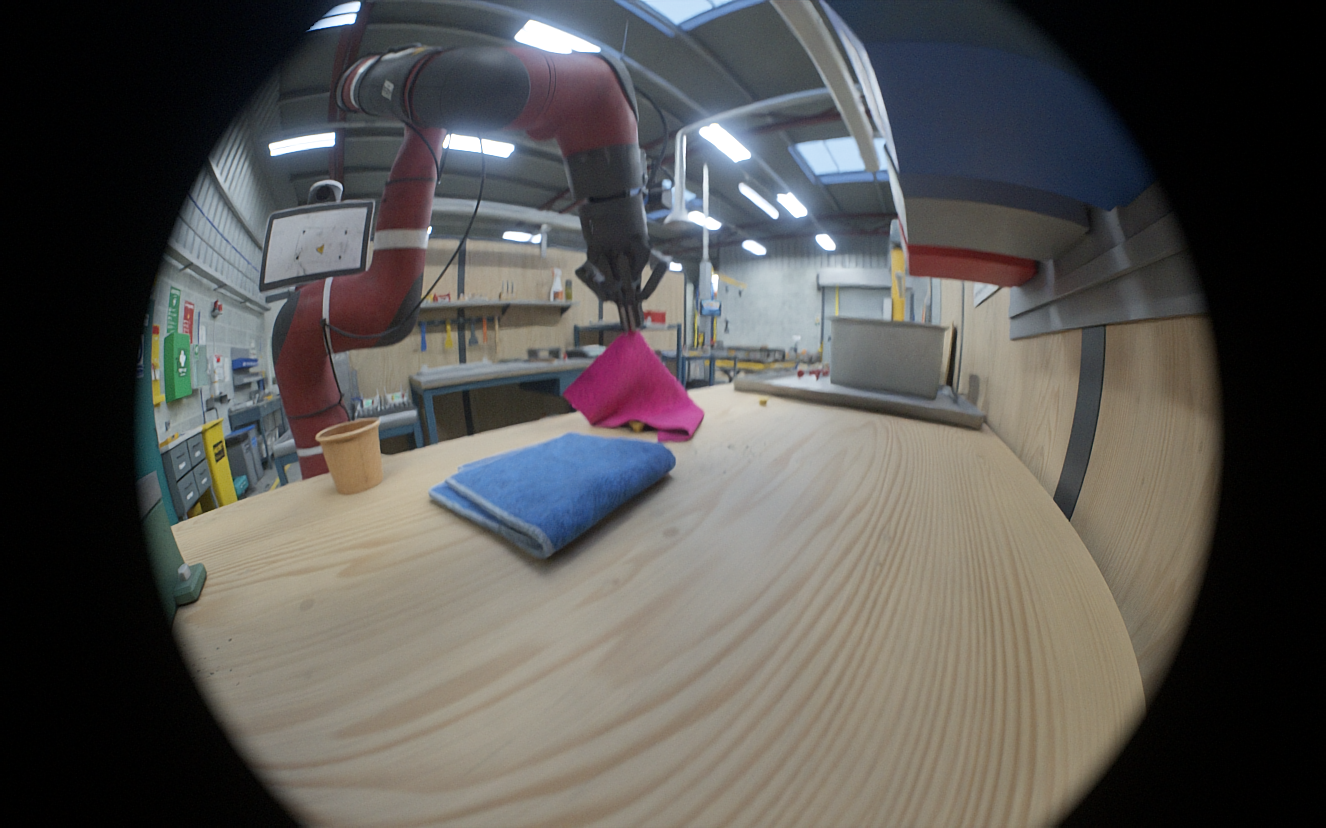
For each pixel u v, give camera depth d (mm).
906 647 95
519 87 129
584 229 308
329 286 283
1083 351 150
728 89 3437
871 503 220
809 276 10132
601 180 259
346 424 222
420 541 159
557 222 1983
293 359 269
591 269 369
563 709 80
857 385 899
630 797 52
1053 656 53
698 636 117
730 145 3941
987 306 549
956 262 327
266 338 2383
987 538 154
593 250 344
